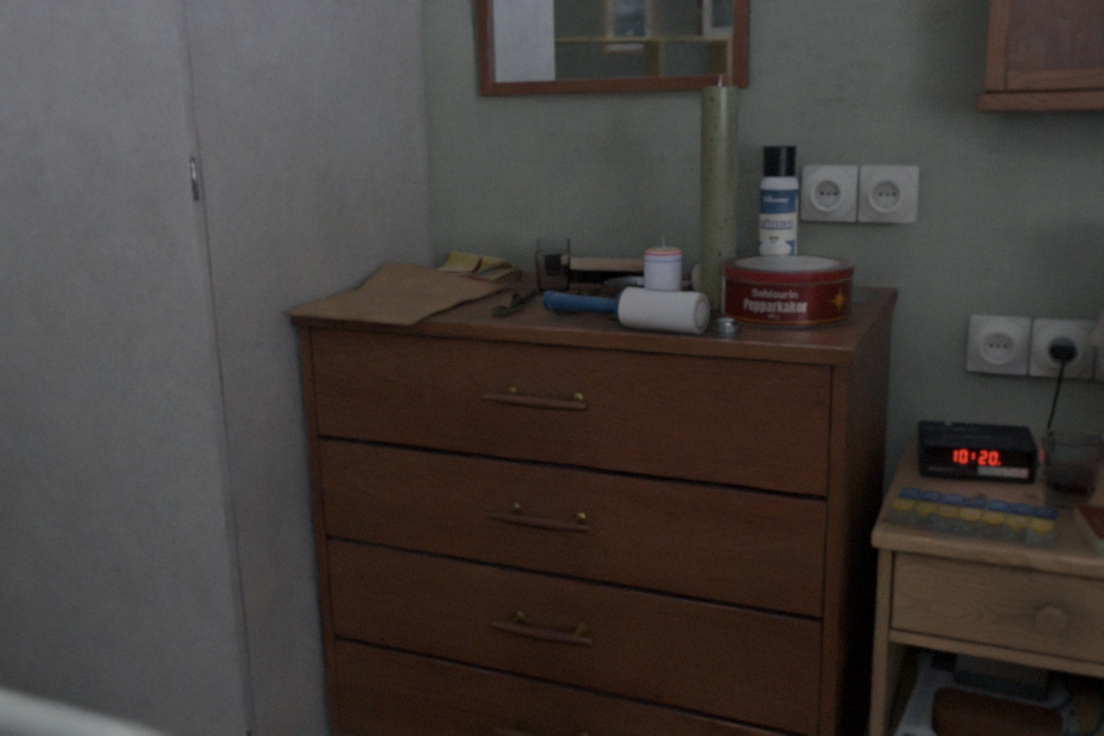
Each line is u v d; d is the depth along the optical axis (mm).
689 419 1334
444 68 1855
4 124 1485
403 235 1846
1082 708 1490
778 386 1278
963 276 1584
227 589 1507
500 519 1433
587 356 1373
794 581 1325
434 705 1603
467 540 1512
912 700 1508
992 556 1255
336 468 1580
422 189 1893
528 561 1478
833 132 1615
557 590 1469
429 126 1892
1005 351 1567
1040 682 1494
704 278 1477
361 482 1567
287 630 1625
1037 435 1591
